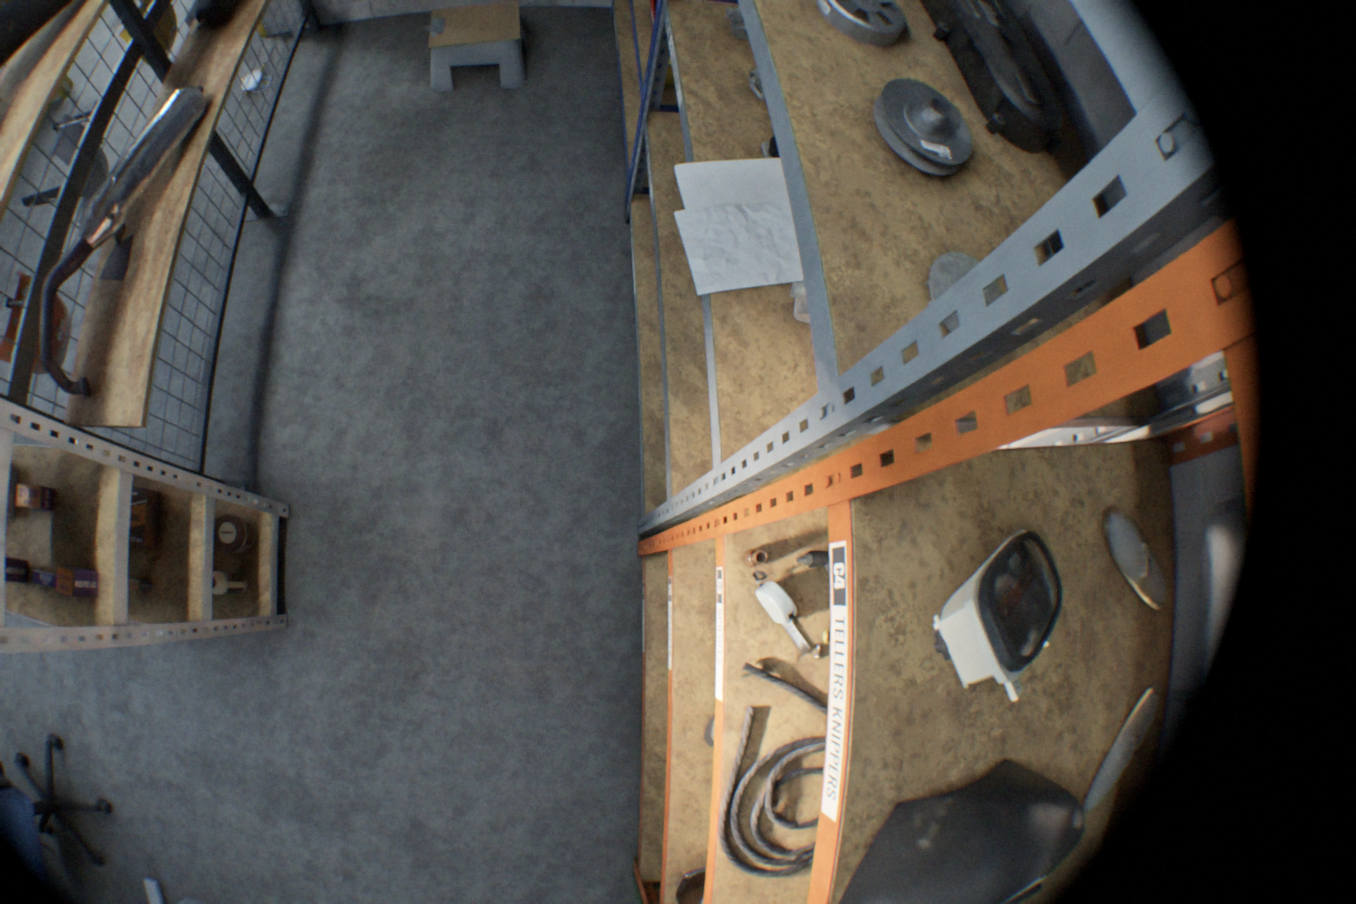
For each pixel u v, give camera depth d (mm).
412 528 1752
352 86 2164
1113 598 428
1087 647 417
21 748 1476
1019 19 642
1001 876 282
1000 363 490
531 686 1642
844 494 463
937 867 313
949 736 406
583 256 1965
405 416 1833
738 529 764
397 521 1756
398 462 1799
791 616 774
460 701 1628
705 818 1084
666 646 1558
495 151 2070
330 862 1473
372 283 1942
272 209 2014
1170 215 140
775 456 634
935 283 495
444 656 1661
